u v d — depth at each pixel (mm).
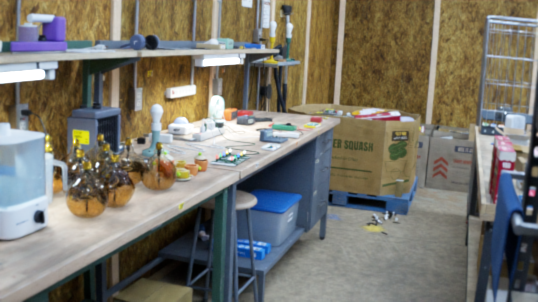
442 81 7130
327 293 3559
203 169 2463
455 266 4075
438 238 4673
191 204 2084
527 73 6795
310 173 3986
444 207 5595
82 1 2636
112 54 2373
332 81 7554
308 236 4589
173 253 3457
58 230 1651
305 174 3998
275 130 3655
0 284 1267
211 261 3370
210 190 2232
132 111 3173
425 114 7259
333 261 4090
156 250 3605
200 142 3124
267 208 3624
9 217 1519
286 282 3696
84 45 2548
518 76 6835
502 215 997
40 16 2056
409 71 7235
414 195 5995
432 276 3882
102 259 1659
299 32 6039
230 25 4316
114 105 2965
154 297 2384
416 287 3694
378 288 3661
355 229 4815
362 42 7356
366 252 4294
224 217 2510
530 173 1235
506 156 2173
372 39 7311
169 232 3749
